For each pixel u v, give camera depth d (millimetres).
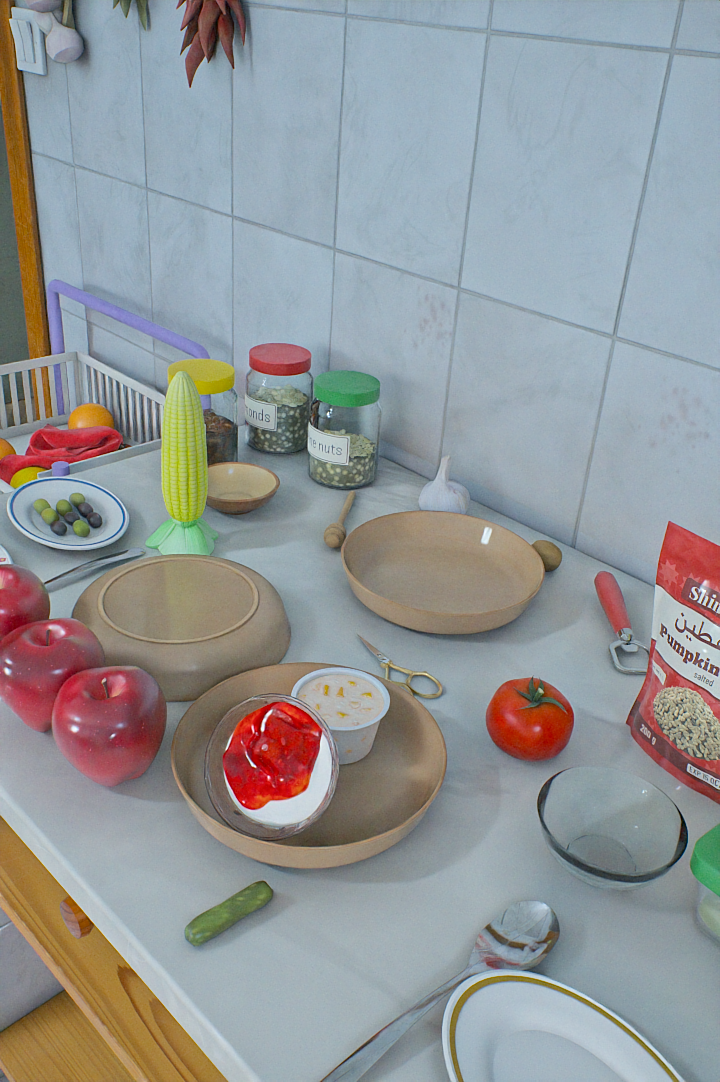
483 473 1154
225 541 1048
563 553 1075
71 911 734
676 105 865
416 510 1140
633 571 1045
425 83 1047
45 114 1594
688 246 894
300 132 1199
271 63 1199
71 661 732
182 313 1491
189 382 939
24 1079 1242
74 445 1488
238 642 833
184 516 994
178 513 993
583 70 916
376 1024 576
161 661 808
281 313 1327
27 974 1290
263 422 1221
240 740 678
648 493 1002
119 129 1463
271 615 873
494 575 1011
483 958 609
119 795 719
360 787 732
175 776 686
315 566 1016
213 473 1135
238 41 1229
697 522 973
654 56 866
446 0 998
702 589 727
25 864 1075
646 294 938
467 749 787
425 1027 576
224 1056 562
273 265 1309
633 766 783
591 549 1075
